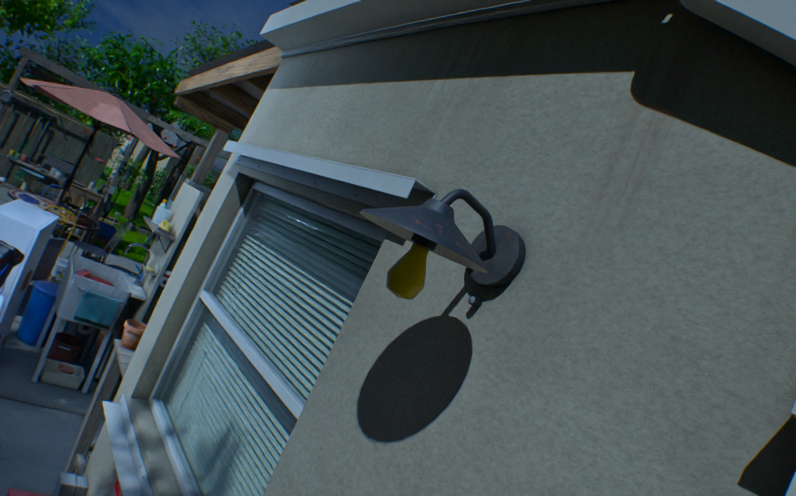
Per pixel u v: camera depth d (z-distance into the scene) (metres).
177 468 1.447
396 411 0.838
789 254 0.528
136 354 1.907
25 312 3.499
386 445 0.822
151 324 1.909
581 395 0.632
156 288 3.468
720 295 0.564
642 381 0.587
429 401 0.798
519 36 1.021
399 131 1.193
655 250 0.642
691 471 0.510
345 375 0.967
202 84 3.082
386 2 1.287
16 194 4.895
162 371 1.823
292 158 1.398
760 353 0.511
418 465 0.761
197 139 7.797
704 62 0.698
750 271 0.551
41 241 2.859
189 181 3.903
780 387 0.484
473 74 1.078
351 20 1.484
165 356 1.836
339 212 1.372
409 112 1.196
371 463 0.829
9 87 6.249
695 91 0.691
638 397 0.583
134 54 9.903
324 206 1.445
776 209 0.556
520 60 0.987
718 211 0.604
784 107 0.592
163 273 3.480
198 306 1.850
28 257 2.615
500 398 0.712
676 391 0.556
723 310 0.555
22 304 4.095
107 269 3.716
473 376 0.759
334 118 1.474
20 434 2.455
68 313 3.128
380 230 1.204
